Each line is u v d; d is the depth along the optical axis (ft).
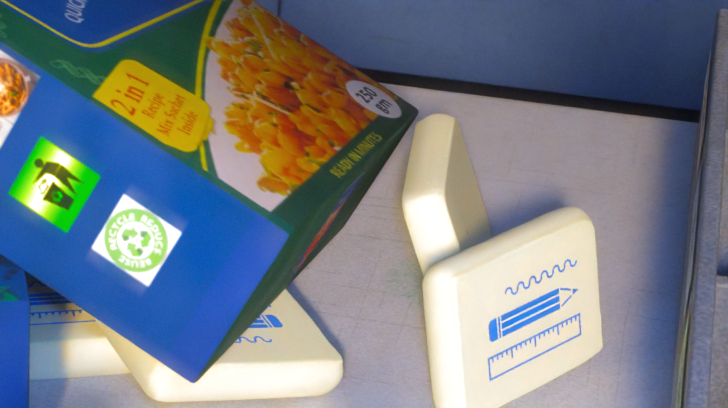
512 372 1.404
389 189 1.705
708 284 1.262
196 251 1.225
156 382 1.339
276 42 1.537
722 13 1.659
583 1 7.371
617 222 1.667
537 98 7.856
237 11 1.552
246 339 1.393
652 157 1.777
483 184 1.719
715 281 1.268
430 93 1.879
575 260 1.423
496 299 1.376
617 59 7.456
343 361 1.463
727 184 1.489
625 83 7.497
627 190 1.719
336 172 1.350
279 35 1.558
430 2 7.510
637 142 1.803
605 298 1.557
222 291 1.228
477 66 7.598
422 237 1.462
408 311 1.528
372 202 1.683
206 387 1.356
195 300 1.234
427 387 1.436
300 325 1.432
